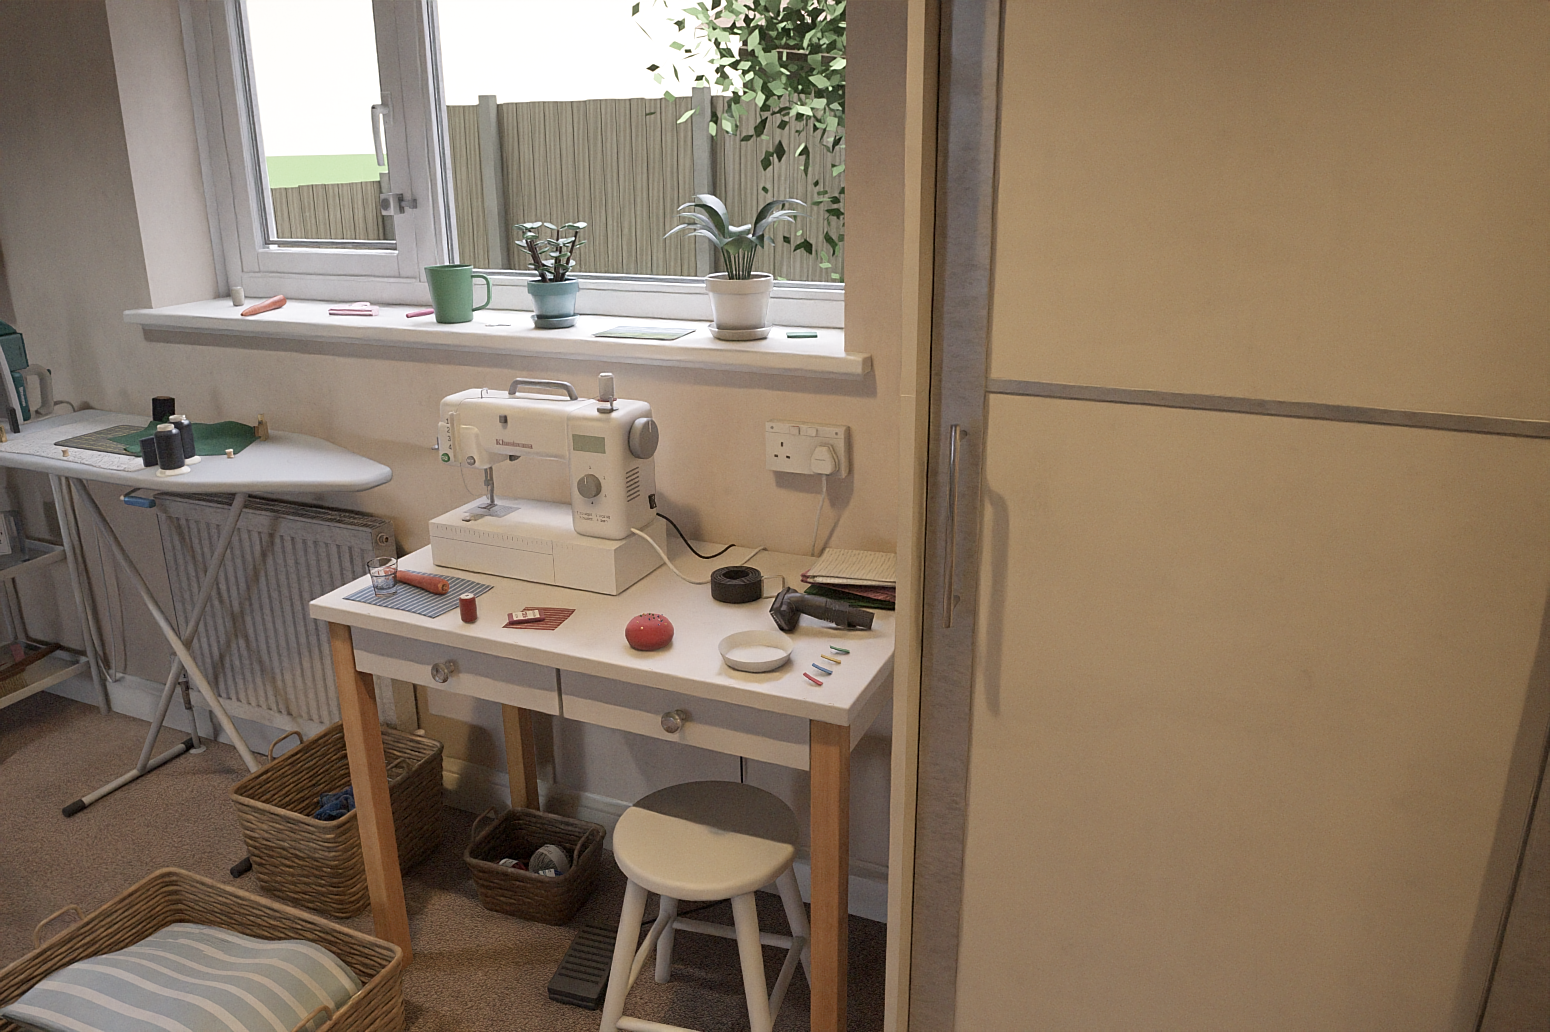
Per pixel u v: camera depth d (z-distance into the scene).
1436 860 1.219
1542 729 1.138
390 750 2.536
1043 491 1.282
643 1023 1.771
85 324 2.728
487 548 1.977
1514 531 1.098
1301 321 1.124
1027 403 1.260
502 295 2.472
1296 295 1.119
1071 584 1.299
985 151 1.195
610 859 2.456
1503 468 1.087
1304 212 1.094
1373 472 1.136
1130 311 1.188
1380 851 1.242
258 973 1.865
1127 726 1.321
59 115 2.563
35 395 2.886
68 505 2.959
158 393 2.689
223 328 2.477
